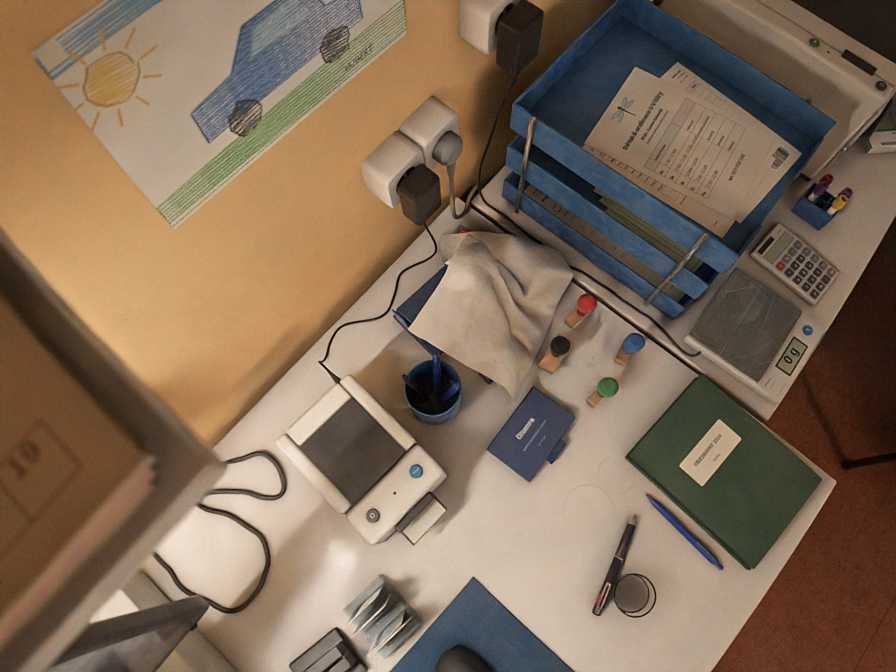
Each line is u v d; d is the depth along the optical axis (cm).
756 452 80.8
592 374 86.5
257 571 79.1
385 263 93.8
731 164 75.4
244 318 70.2
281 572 79.1
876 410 156.9
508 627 76.2
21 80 31.6
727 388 85.6
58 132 35.8
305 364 87.8
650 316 89.1
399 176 68.7
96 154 39.4
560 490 81.6
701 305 89.5
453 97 75.8
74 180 39.3
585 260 92.2
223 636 76.6
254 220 59.2
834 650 138.6
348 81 56.4
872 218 93.6
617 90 79.3
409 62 62.7
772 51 81.0
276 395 86.5
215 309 64.1
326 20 48.7
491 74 80.1
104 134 38.8
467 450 83.5
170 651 58.7
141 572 77.9
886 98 74.3
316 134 58.1
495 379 77.9
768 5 79.3
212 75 43.1
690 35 77.8
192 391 71.7
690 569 78.1
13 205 36.4
